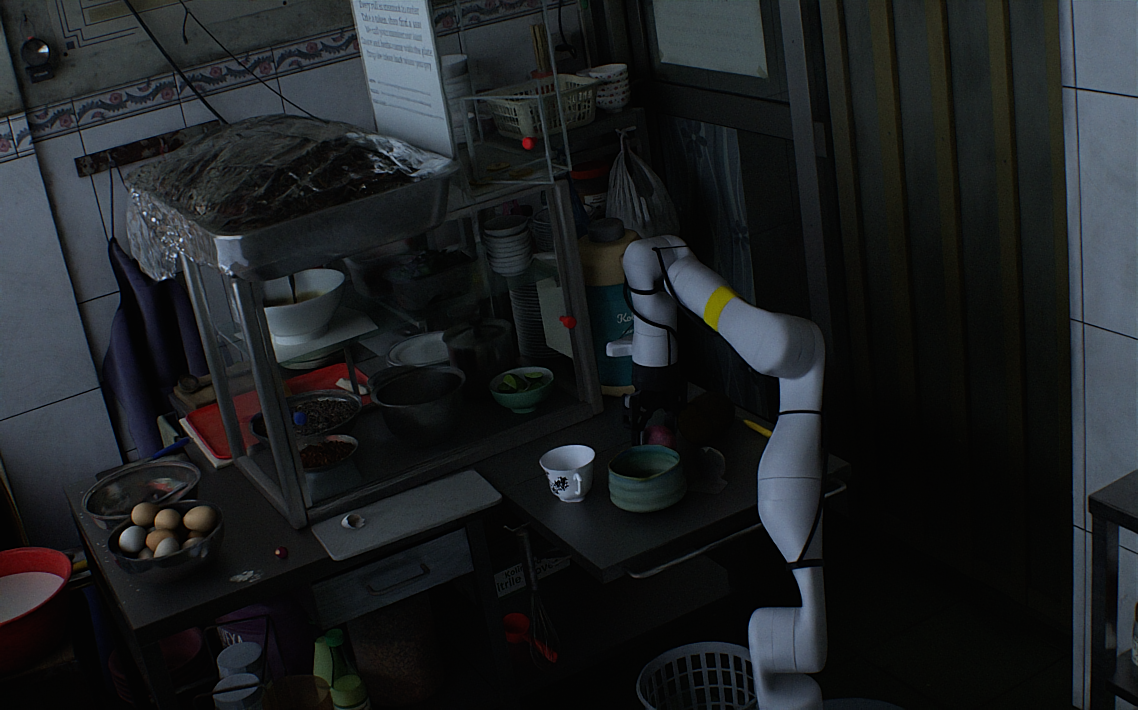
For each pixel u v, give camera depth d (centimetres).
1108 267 225.7
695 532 220.1
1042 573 292.9
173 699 223.4
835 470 230.8
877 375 322.3
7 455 333.0
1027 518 290.7
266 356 229.3
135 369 337.3
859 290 315.7
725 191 361.4
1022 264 270.8
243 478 262.8
